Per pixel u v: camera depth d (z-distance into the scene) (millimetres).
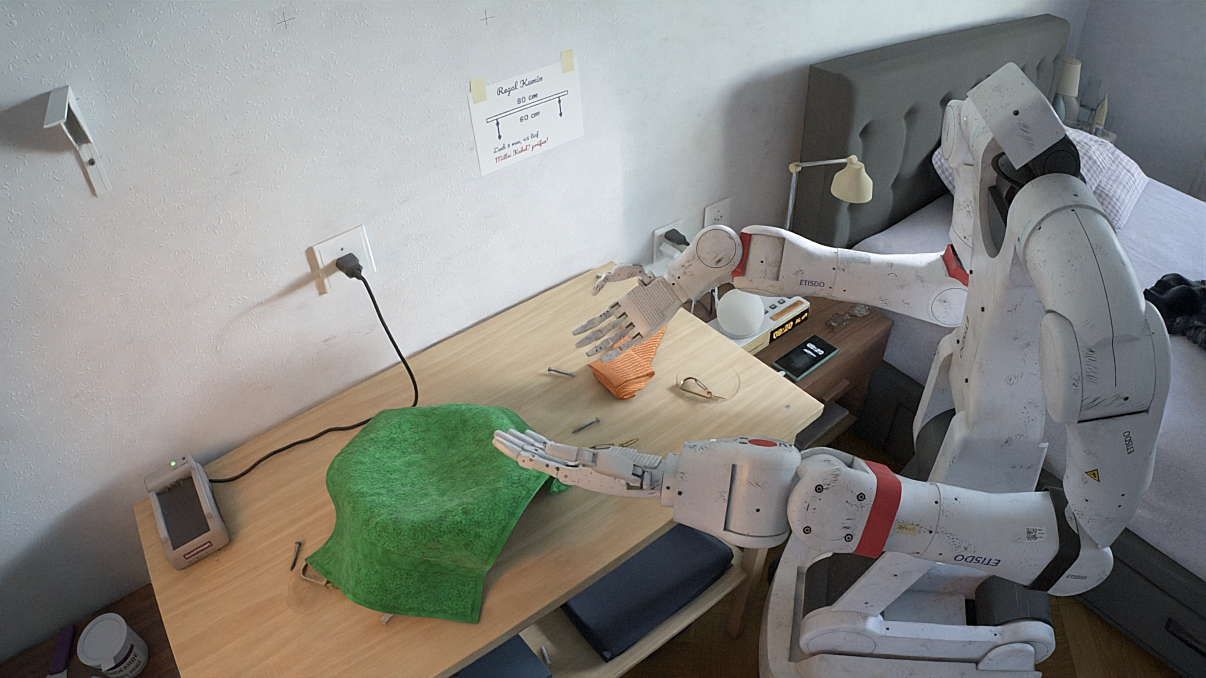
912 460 989
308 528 898
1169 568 1205
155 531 879
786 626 1239
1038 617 1044
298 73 815
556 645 1248
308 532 892
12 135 603
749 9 1364
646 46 1251
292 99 829
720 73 1414
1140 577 1269
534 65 1050
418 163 1013
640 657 1224
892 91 1533
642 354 1146
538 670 1062
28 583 858
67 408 795
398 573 766
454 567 797
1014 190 656
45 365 746
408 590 773
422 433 908
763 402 1061
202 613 781
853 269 992
